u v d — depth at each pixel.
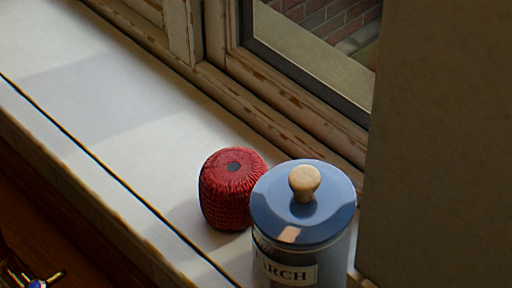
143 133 0.893
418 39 0.427
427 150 0.465
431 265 0.516
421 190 0.487
